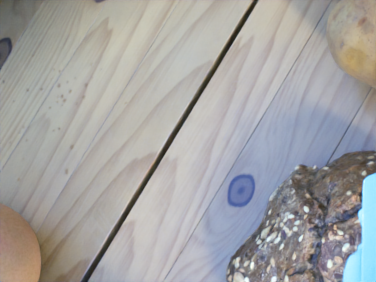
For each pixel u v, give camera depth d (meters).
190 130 0.537
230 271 0.477
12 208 0.569
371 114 0.496
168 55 0.561
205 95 0.541
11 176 0.577
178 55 0.558
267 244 0.462
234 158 0.520
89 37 0.589
